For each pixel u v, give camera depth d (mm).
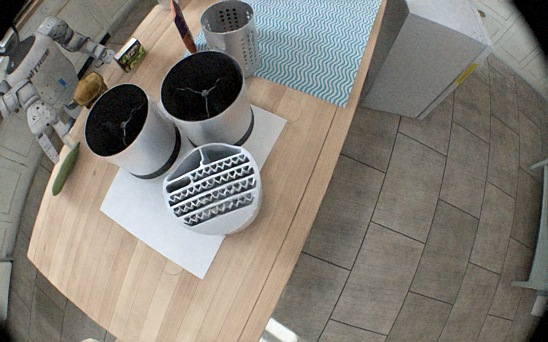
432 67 1042
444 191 1482
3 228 1312
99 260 574
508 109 1596
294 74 655
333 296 1389
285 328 1360
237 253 571
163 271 567
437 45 889
